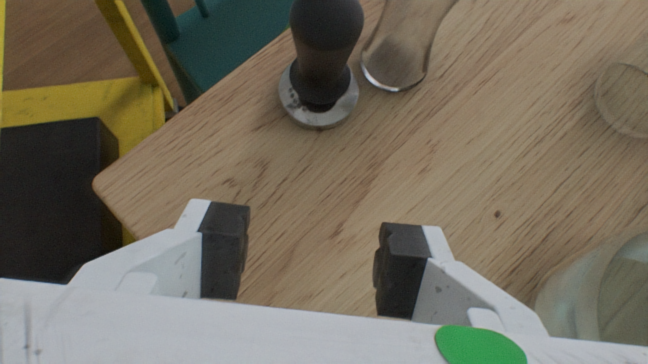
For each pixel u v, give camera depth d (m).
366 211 0.326
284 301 0.305
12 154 0.762
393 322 0.071
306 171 0.333
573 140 0.353
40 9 1.210
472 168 0.341
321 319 0.070
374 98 0.353
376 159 0.339
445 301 0.100
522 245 0.326
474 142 0.348
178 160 0.329
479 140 0.348
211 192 0.324
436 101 0.356
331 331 0.067
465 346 0.067
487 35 0.377
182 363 0.059
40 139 0.773
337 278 0.311
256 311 0.070
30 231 0.727
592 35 0.383
